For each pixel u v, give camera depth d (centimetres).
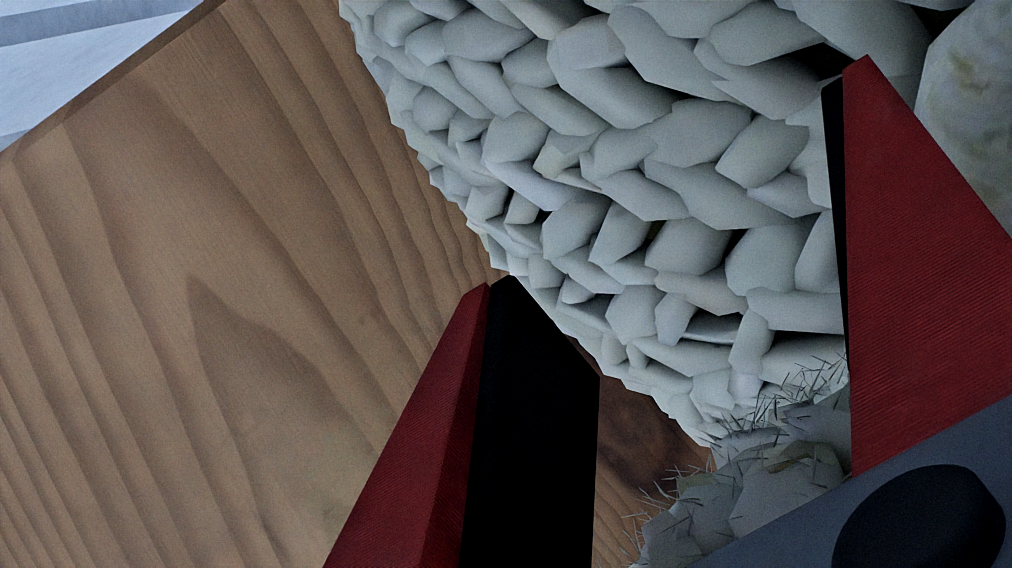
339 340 46.2
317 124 45.6
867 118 15.5
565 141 20.8
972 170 18.5
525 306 17.2
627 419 44.7
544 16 20.2
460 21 21.0
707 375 22.2
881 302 13.5
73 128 47.2
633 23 19.5
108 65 75.7
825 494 9.5
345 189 45.6
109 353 47.8
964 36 18.0
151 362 47.5
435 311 45.5
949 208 13.9
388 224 45.5
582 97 20.3
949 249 13.5
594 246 21.6
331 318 46.2
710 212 20.3
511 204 22.4
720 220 20.3
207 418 47.4
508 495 15.5
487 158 21.7
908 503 8.8
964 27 18.0
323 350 46.3
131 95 46.7
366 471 46.5
